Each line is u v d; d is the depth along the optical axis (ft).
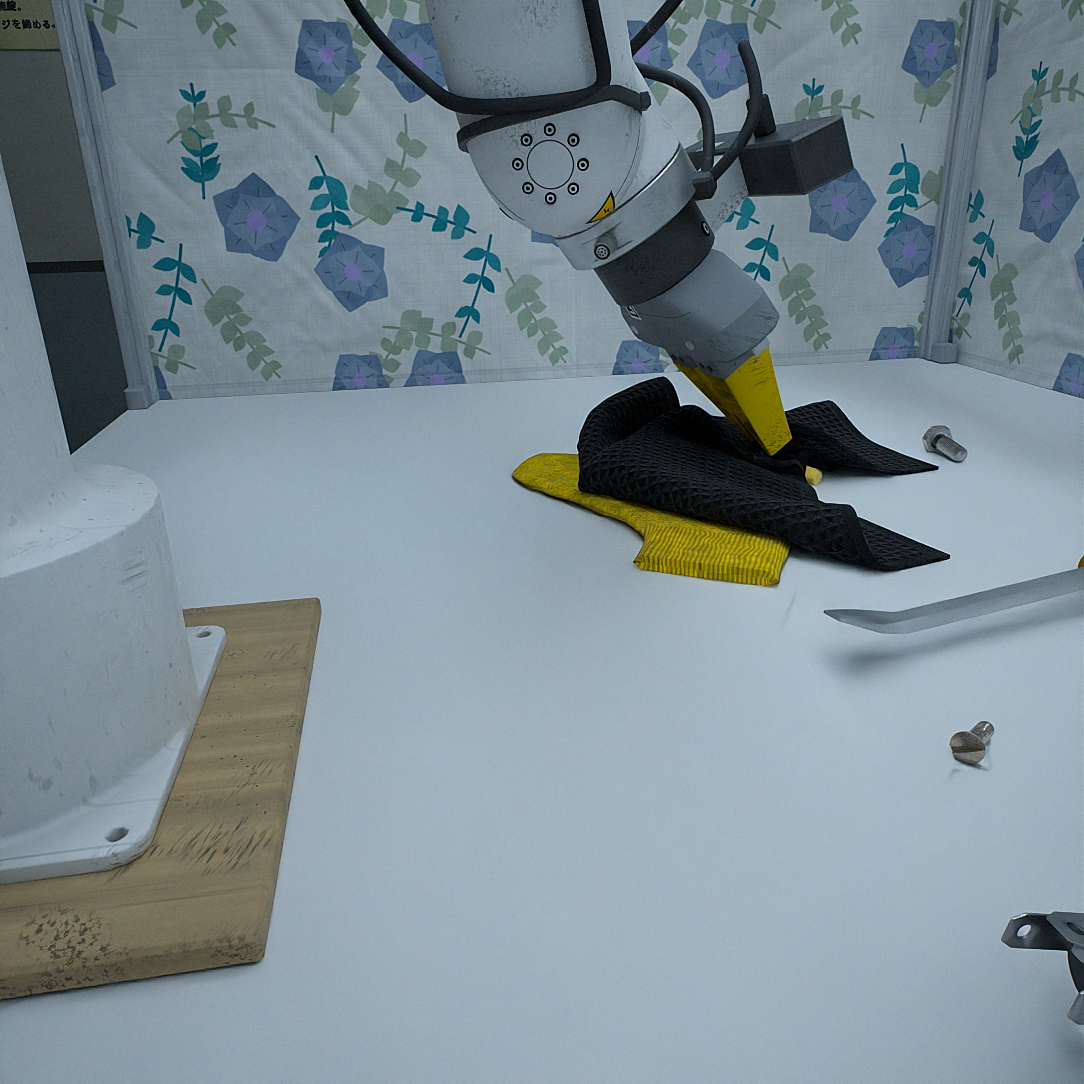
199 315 2.583
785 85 2.613
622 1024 0.615
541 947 0.680
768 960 0.663
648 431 1.719
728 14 2.521
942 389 2.513
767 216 2.741
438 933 0.695
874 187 2.762
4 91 6.195
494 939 0.688
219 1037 0.614
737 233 2.745
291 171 2.487
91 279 6.704
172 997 0.646
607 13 1.089
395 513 1.633
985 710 0.971
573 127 1.152
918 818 0.808
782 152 1.350
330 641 1.162
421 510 1.646
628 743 0.929
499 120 1.140
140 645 0.811
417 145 2.514
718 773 0.877
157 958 0.652
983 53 2.611
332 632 1.186
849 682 1.033
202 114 2.403
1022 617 1.178
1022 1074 0.575
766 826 0.802
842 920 0.698
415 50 2.429
